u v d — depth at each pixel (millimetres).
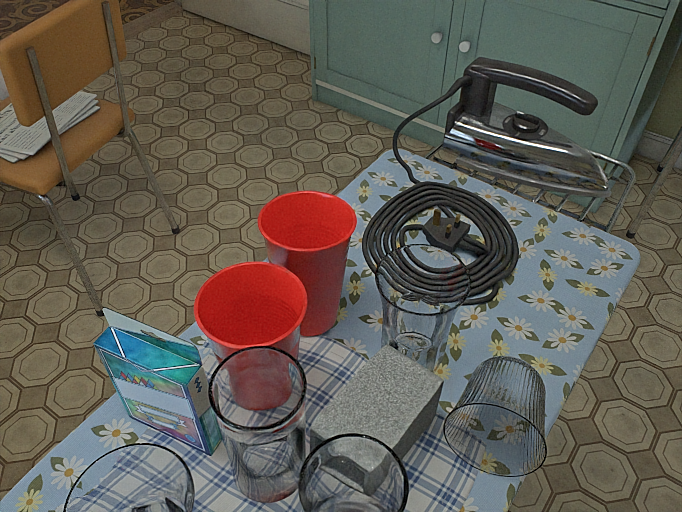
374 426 517
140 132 2454
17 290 1879
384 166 875
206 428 542
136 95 2644
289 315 578
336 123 2498
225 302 568
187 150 2372
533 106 2028
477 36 1991
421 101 2288
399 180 853
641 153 2345
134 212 2125
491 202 821
